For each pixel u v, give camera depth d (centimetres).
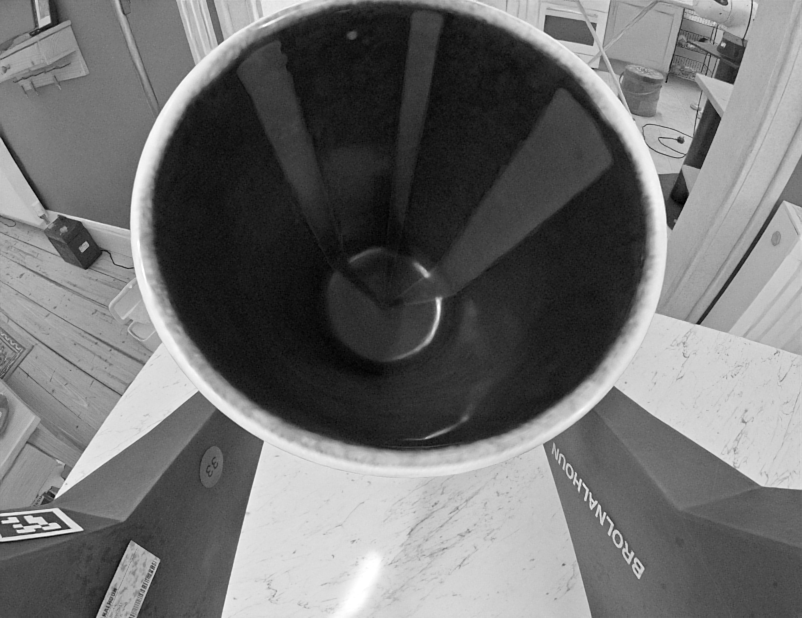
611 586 5.7
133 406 35.8
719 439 28.7
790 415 28.5
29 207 164.7
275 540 27.6
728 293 65.0
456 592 24.4
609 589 5.8
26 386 126.7
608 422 6.0
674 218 158.9
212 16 69.7
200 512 6.5
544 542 26.0
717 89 84.2
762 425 28.6
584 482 6.8
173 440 6.4
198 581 6.2
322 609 24.2
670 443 5.4
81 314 149.4
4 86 112.1
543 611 22.8
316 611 24.1
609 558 5.8
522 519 27.3
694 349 34.9
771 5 35.9
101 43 83.4
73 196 154.9
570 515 7.4
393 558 26.4
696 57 276.5
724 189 56.5
